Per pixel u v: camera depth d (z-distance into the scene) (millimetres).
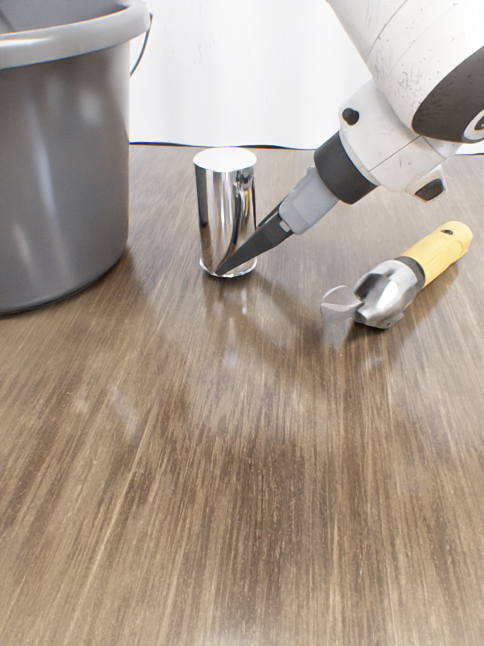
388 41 263
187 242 579
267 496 322
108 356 428
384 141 361
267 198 668
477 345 434
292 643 257
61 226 420
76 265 458
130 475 336
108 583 281
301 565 288
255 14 707
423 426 365
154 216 631
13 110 335
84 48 330
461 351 428
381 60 274
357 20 276
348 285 507
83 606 271
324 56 726
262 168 749
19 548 297
